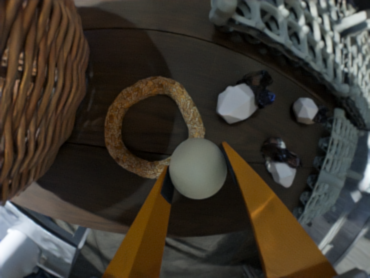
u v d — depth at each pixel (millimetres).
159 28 125
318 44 97
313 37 93
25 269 173
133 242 52
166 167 108
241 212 209
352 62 101
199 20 125
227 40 135
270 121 171
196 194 79
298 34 99
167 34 129
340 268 606
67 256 266
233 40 136
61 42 53
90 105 141
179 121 158
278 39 94
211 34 132
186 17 123
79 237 298
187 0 115
